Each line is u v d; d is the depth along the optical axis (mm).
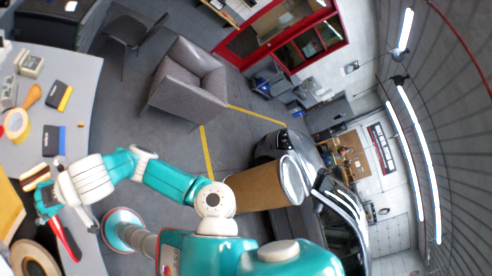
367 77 4743
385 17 2161
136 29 1256
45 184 115
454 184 1528
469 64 611
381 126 5898
